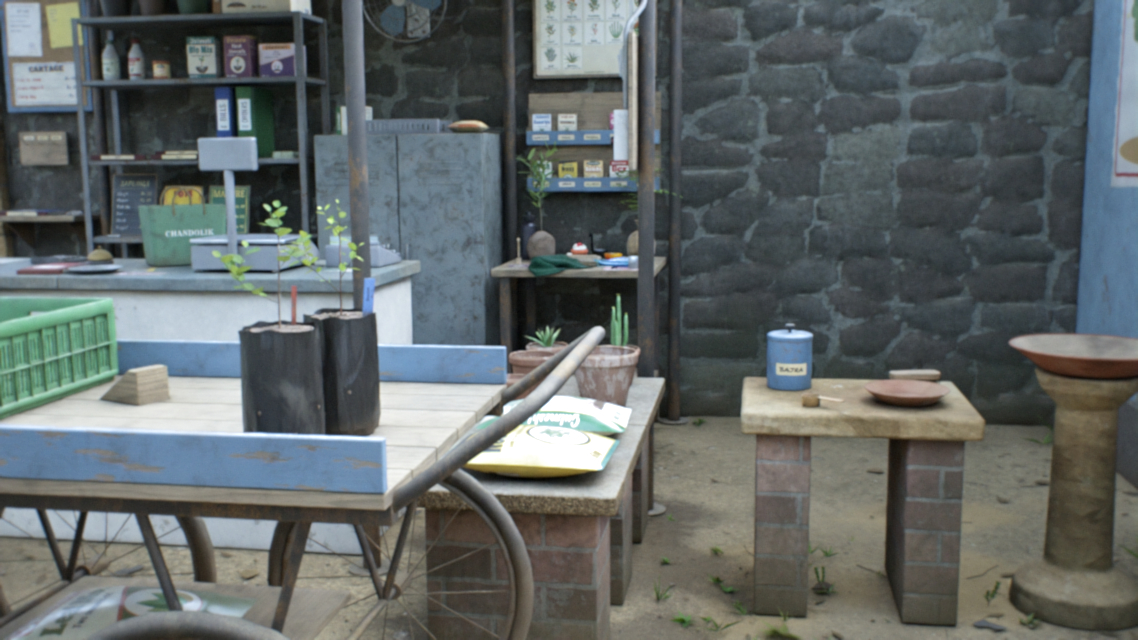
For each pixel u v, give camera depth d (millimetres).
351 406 1795
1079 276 4835
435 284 4887
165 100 5426
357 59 3093
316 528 3450
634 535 3522
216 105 5049
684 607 3025
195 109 5422
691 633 2865
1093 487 2891
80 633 1920
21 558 3453
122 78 5452
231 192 3442
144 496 1569
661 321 5176
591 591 2514
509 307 4610
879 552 3438
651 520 3763
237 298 3384
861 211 4964
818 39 4886
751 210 5035
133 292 3438
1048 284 4889
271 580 2434
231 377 2328
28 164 5538
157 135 5473
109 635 1533
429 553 2567
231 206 3448
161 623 1517
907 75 4858
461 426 1901
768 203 5031
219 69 5128
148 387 2080
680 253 5038
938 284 4950
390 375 2267
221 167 3427
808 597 3089
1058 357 2789
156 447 1553
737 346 5137
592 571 2507
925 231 4936
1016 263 4898
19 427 1587
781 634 2839
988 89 4798
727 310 5121
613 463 2680
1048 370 2897
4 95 5566
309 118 5316
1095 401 2836
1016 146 4813
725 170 5042
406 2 4923
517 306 5192
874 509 3850
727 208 5054
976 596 3091
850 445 4713
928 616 2889
